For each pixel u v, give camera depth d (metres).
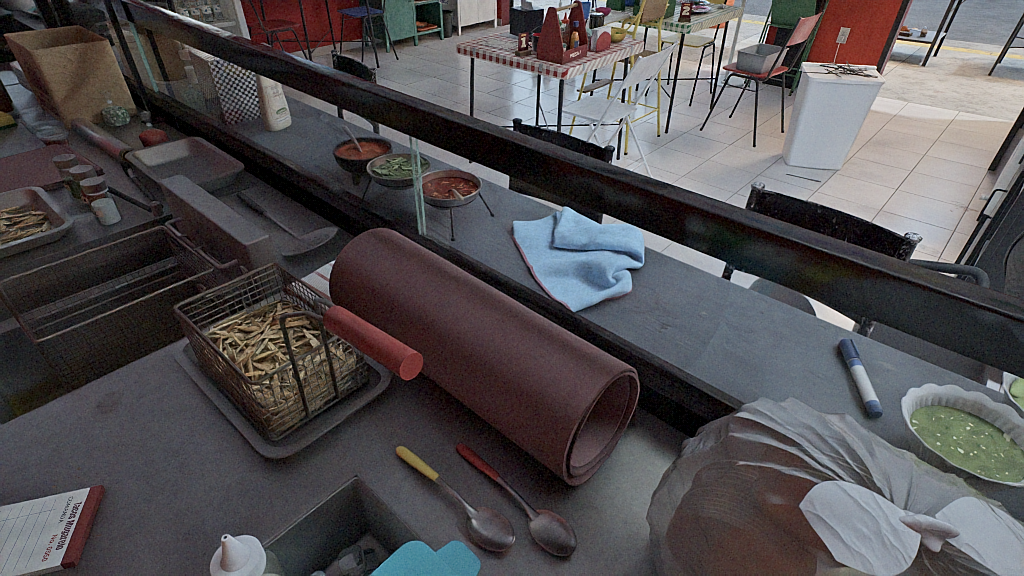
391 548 0.699
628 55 3.227
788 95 4.820
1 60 2.018
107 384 0.787
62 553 0.586
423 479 0.665
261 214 1.176
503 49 3.153
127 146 1.348
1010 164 2.455
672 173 3.574
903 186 3.428
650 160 3.735
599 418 0.703
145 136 1.408
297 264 1.028
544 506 0.638
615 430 0.691
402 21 5.881
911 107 4.560
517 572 0.578
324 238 1.069
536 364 0.621
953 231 3.002
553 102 4.675
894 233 1.075
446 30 6.401
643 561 0.588
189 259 1.110
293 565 0.648
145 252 1.183
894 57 5.763
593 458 0.673
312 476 0.668
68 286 1.001
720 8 4.067
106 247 1.112
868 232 1.114
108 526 0.620
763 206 1.235
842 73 3.381
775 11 4.624
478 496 0.647
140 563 0.587
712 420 0.694
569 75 2.869
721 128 4.205
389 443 0.706
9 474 0.673
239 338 0.790
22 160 1.342
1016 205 1.835
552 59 2.927
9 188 1.227
